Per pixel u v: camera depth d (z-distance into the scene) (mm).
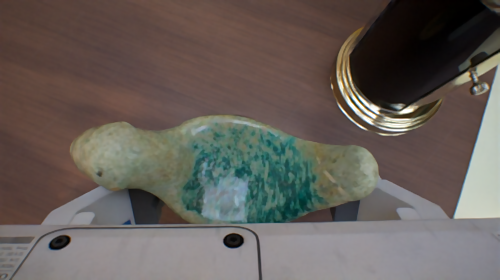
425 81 125
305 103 173
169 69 172
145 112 167
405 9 110
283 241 75
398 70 128
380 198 108
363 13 185
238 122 110
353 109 164
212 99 171
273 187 110
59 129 163
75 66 170
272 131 110
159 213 123
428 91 132
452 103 178
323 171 101
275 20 181
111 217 109
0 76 166
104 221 107
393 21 119
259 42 178
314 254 71
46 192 157
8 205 155
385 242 74
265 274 67
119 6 177
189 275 67
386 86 141
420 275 66
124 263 69
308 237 76
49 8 175
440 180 170
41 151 161
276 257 71
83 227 80
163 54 174
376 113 159
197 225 81
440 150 173
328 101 174
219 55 175
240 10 181
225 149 112
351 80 161
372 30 136
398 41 119
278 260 70
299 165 106
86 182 159
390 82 137
